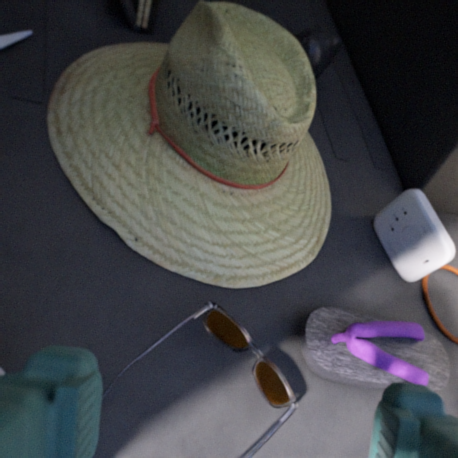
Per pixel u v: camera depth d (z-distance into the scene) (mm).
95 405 145
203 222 403
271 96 355
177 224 392
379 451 155
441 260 512
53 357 133
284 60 378
